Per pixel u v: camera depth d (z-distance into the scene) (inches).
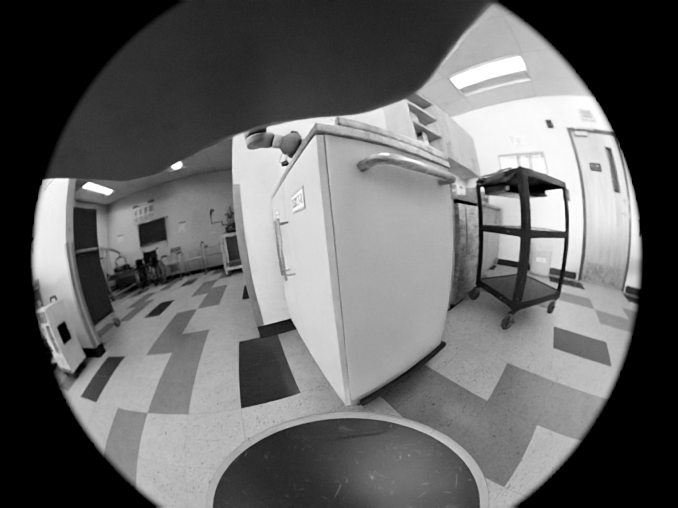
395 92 2.82
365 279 15.66
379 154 11.68
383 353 18.75
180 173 111.67
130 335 32.17
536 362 15.48
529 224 22.80
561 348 12.83
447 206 21.11
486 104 50.43
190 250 136.39
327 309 15.99
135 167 2.65
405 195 16.73
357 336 16.30
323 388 26.97
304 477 6.27
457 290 45.45
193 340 39.65
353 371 16.97
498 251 78.92
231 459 6.56
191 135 3.00
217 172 141.58
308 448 9.42
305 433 11.13
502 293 34.73
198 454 8.61
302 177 15.85
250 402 22.52
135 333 34.60
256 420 18.83
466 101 55.78
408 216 17.28
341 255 14.17
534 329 23.95
